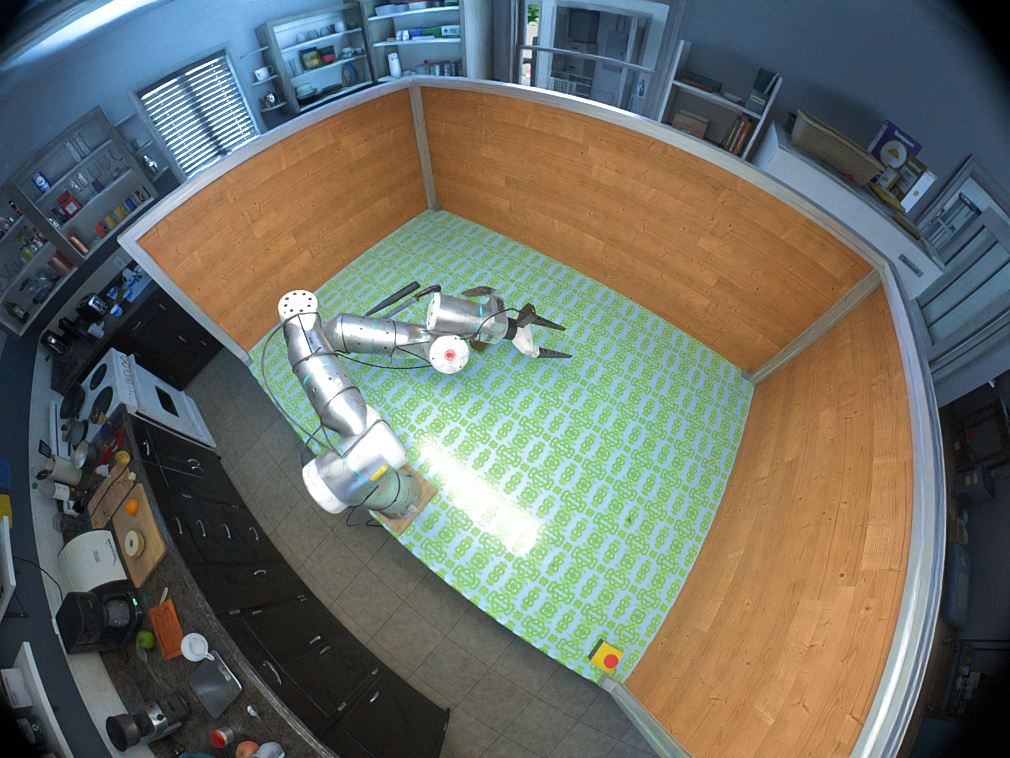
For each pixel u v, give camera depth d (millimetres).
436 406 1056
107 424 956
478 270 1373
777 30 632
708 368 1125
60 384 1059
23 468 544
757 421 925
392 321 816
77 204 892
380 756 601
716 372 1116
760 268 801
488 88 888
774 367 960
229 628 701
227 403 2019
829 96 685
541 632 712
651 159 801
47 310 1024
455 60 1696
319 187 1048
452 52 1649
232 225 842
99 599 513
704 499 880
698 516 854
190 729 415
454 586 780
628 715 465
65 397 970
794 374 820
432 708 1042
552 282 1337
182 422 1536
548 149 996
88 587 484
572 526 863
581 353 1158
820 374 672
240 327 1083
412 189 1458
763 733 216
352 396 604
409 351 829
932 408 255
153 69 908
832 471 467
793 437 676
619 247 1137
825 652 237
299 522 1635
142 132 1119
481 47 1436
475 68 1529
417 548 832
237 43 1242
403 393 1079
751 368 1079
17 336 766
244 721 486
